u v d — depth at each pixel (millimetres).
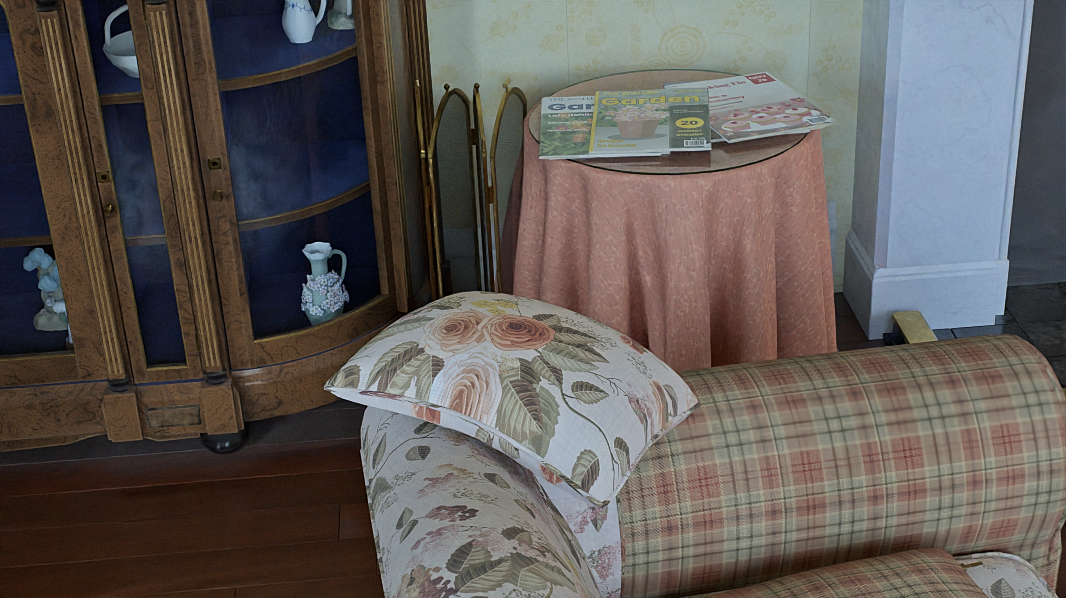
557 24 3455
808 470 2116
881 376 2191
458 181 3276
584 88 3251
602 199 2883
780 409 2144
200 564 2978
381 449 1992
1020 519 2196
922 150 3417
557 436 1857
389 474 1908
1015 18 3296
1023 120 3582
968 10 3280
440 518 1669
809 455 2119
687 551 2110
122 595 2906
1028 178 3649
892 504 2139
